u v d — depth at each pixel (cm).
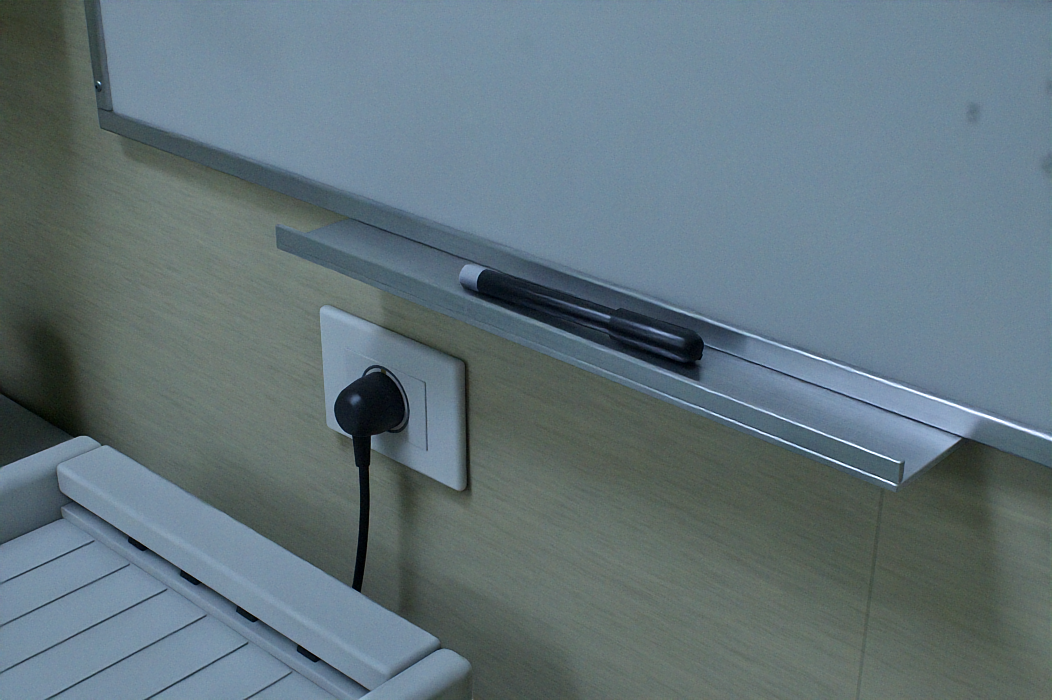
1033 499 61.1
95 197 105.4
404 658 77.6
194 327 101.9
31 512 95.8
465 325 82.2
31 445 115.5
